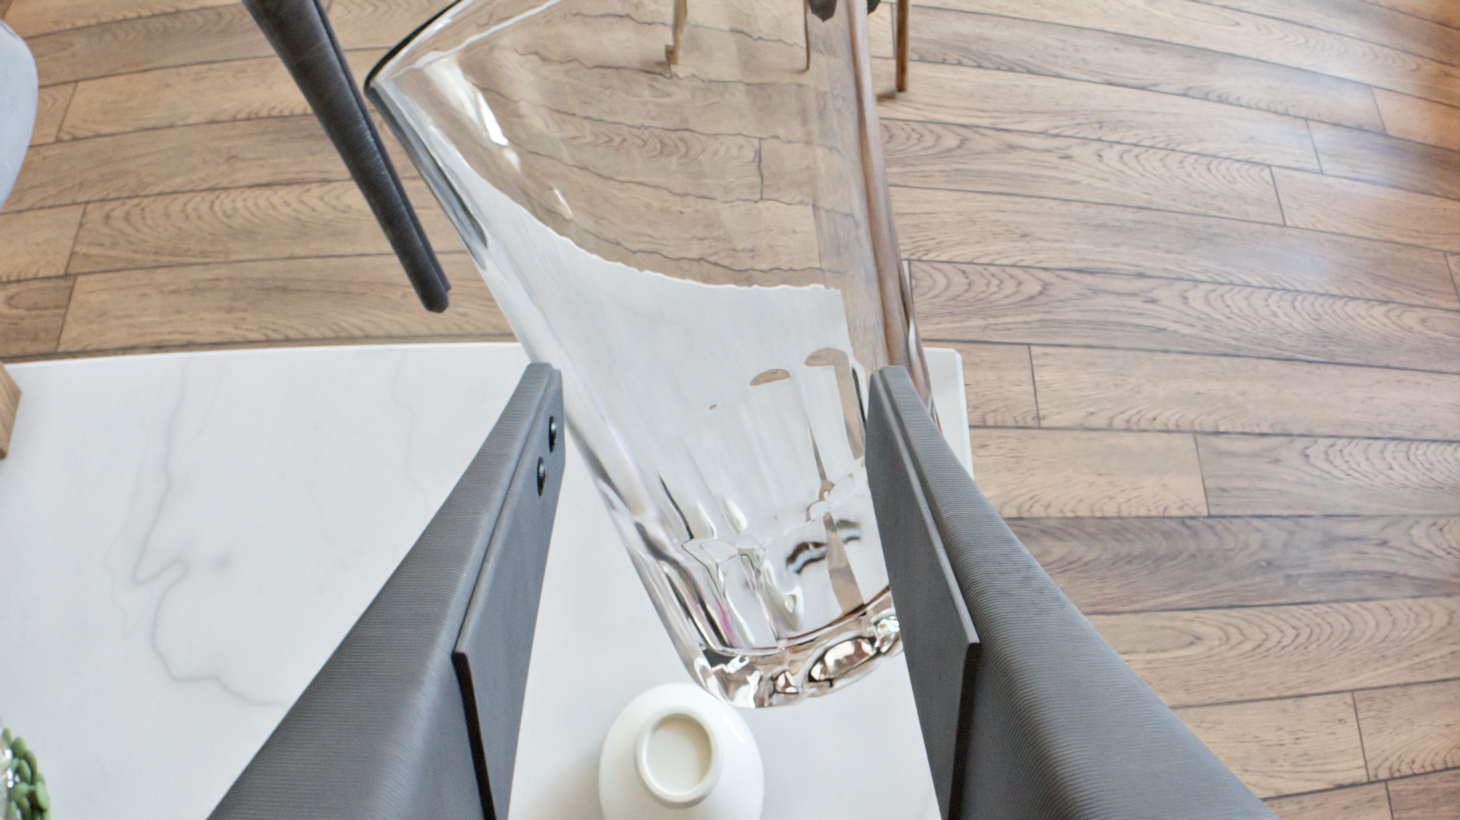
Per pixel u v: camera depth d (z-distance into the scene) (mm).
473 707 73
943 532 98
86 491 398
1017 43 2004
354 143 124
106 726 369
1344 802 1633
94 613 383
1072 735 73
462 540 82
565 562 485
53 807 343
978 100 1915
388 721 61
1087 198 1909
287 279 1362
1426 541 1878
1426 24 2519
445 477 478
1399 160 2256
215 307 1302
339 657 65
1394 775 1680
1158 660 1619
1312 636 1724
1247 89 2170
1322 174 2147
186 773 381
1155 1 2186
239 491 434
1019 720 76
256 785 52
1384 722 1710
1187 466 1764
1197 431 1797
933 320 1709
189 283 1296
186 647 399
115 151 1306
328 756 57
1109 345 1803
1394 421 1956
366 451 467
